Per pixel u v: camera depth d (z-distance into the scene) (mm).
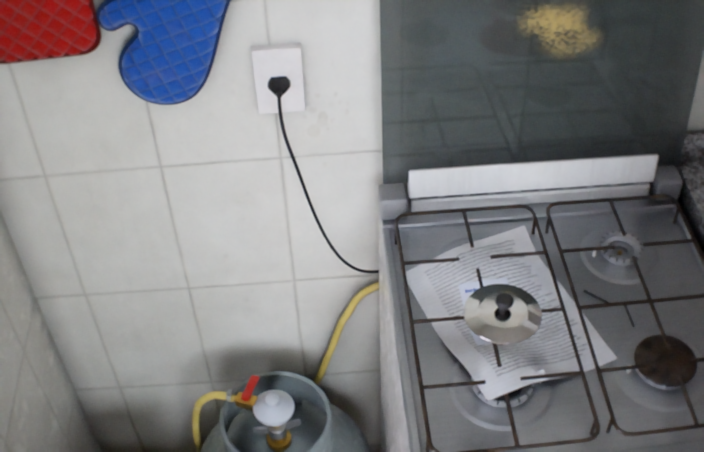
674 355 1225
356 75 1378
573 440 1119
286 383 1743
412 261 1355
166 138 1431
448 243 1433
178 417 1969
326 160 1490
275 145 1460
